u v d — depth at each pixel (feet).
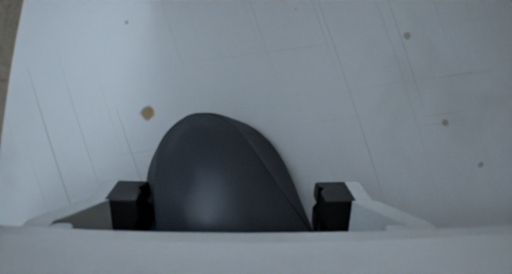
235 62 0.464
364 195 0.381
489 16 0.487
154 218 0.418
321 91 0.473
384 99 0.479
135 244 0.233
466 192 0.491
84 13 0.449
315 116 0.473
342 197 0.377
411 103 0.481
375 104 0.478
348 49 0.474
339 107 0.475
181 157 0.367
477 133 0.490
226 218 0.339
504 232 0.253
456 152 0.488
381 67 0.477
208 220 0.339
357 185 0.405
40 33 0.445
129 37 0.454
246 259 0.224
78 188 0.454
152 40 0.456
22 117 0.447
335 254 0.230
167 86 0.459
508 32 0.490
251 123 0.467
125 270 0.208
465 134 0.488
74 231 0.247
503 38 0.489
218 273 0.210
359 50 0.475
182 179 0.354
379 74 0.477
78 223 0.325
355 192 0.388
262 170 0.363
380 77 0.478
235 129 0.390
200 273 0.210
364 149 0.478
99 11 0.450
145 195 0.397
